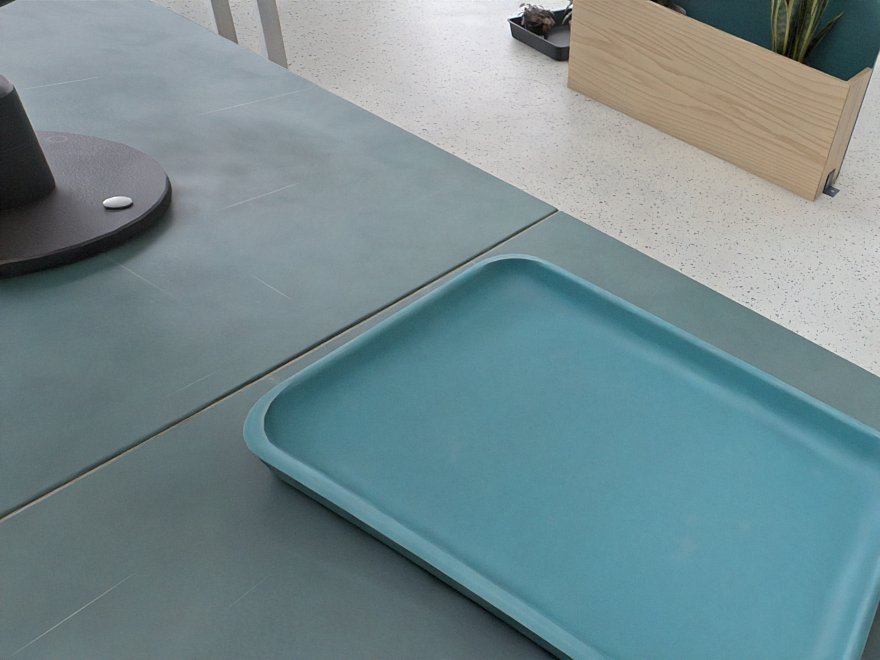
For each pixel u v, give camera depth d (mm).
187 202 323
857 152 2635
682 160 2291
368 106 2123
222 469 231
